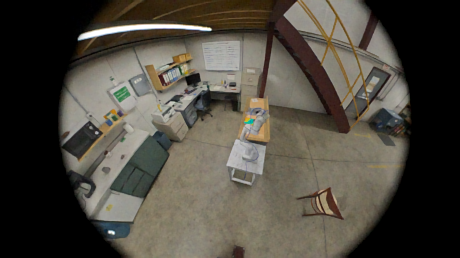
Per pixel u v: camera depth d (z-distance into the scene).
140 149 1.330
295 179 1.703
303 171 1.802
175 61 2.340
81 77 0.640
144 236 0.920
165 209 1.311
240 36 2.243
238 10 0.758
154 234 0.983
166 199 1.439
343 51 1.746
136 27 0.546
